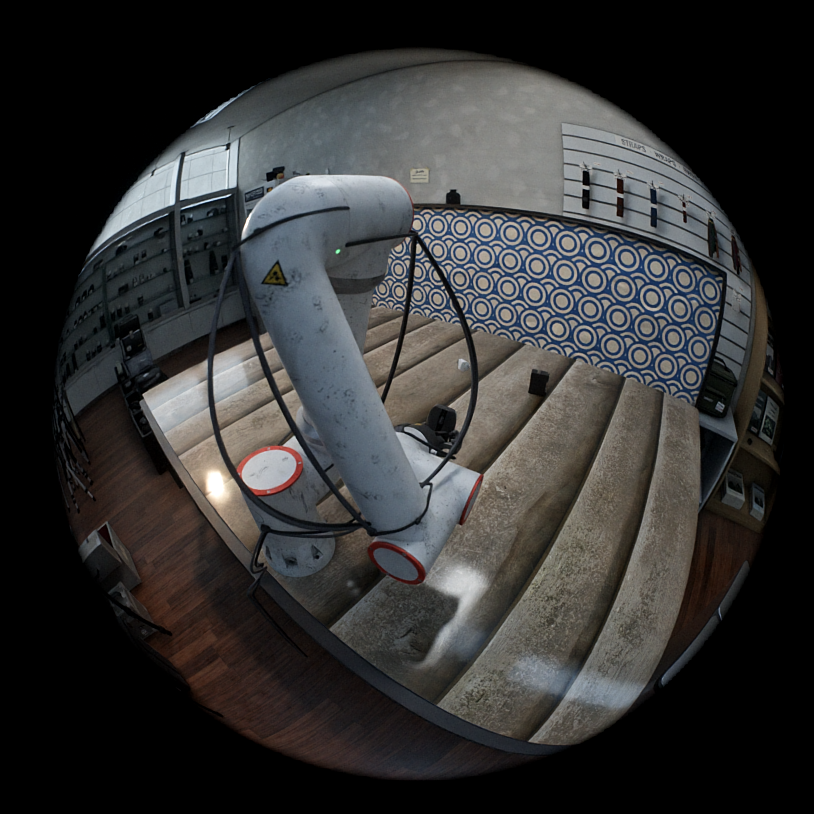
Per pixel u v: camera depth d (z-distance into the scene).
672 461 0.824
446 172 1.850
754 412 1.218
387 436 0.363
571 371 1.263
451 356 1.354
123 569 1.019
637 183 1.199
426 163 1.884
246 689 0.840
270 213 0.266
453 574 0.605
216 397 1.130
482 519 0.713
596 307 1.197
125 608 0.717
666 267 0.932
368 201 0.336
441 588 0.581
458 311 0.487
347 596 0.564
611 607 0.507
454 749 0.697
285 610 0.531
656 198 1.130
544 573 0.593
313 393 0.324
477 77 1.274
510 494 0.769
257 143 2.591
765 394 1.123
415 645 0.487
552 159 1.439
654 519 0.666
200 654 0.916
